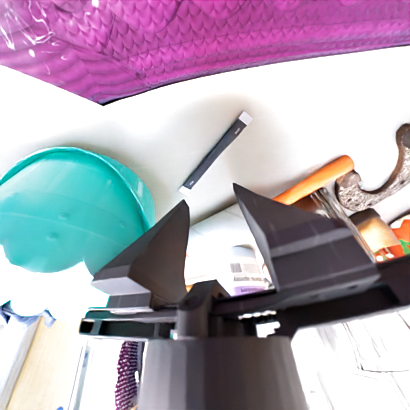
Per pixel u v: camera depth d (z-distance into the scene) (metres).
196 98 0.132
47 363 1.330
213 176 0.197
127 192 0.153
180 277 0.105
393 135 0.169
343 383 0.845
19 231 0.077
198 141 0.162
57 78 0.097
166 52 0.097
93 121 0.135
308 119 0.151
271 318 0.066
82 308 0.193
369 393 0.669
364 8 0.082
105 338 0.079
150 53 0.096
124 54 0.094
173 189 0.205
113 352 1.336
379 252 0.393
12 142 0.135
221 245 0.213
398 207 0.298
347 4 0.081
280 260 0.053
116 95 0.115
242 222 0.199
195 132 0.155
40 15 0.072
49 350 1.407
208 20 0.085
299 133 0.162
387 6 0.081
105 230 0.111
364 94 0.134
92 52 0.090
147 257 0.082
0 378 1.193
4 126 0.124
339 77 0.123
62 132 0.137
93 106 0.126
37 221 0.085
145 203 0.176
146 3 0.076
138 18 0.081
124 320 0.081
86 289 0.208
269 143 0.170
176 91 0.126
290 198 0.197
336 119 0.152
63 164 0.128
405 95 0.134
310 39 0.096
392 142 0.176
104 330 0.083
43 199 0.096
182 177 0.193
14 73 0.099
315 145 0.174
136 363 1.071
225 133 0.156
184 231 0.122
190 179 0.189
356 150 0.182
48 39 0.081
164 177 0.191
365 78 0.123
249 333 0.063
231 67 0.110
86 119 0.133
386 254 0.348
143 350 1.041
